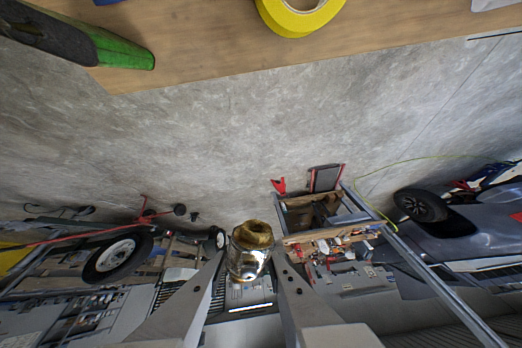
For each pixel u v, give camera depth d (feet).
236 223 10.011
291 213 8.172
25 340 7.865
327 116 4.061
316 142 4.817
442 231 8.132
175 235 6.470
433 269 12.731
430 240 8.089
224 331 17.828
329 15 0.589
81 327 9.606
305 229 11.554
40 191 4.875
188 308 0.175
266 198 7.595
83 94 2.868
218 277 0.262
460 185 8.949
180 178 5.336
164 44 0.667
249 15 0.631
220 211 8.096
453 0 0.682
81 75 2.634
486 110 4.716
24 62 2.403
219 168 5.190
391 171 7.118
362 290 19.142
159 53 0.689
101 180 4.855
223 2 0.592
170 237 6.373
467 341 12.482
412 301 17.676
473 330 3.592
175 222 8.454
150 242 5.338
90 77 2.674
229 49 0.712
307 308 0.178
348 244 8.570
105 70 0.711
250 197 7.263
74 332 9.547
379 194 9.350
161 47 0.673
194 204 7.048
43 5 0.539
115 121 3.371
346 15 0.673
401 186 8.794
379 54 3.019
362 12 0.672
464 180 9.185
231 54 0.728
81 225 4.993
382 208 11.948
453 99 4.188
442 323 15.979
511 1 0.618
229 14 0.621
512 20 0.776
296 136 4.490
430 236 7.999
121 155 4.158
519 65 3.636
